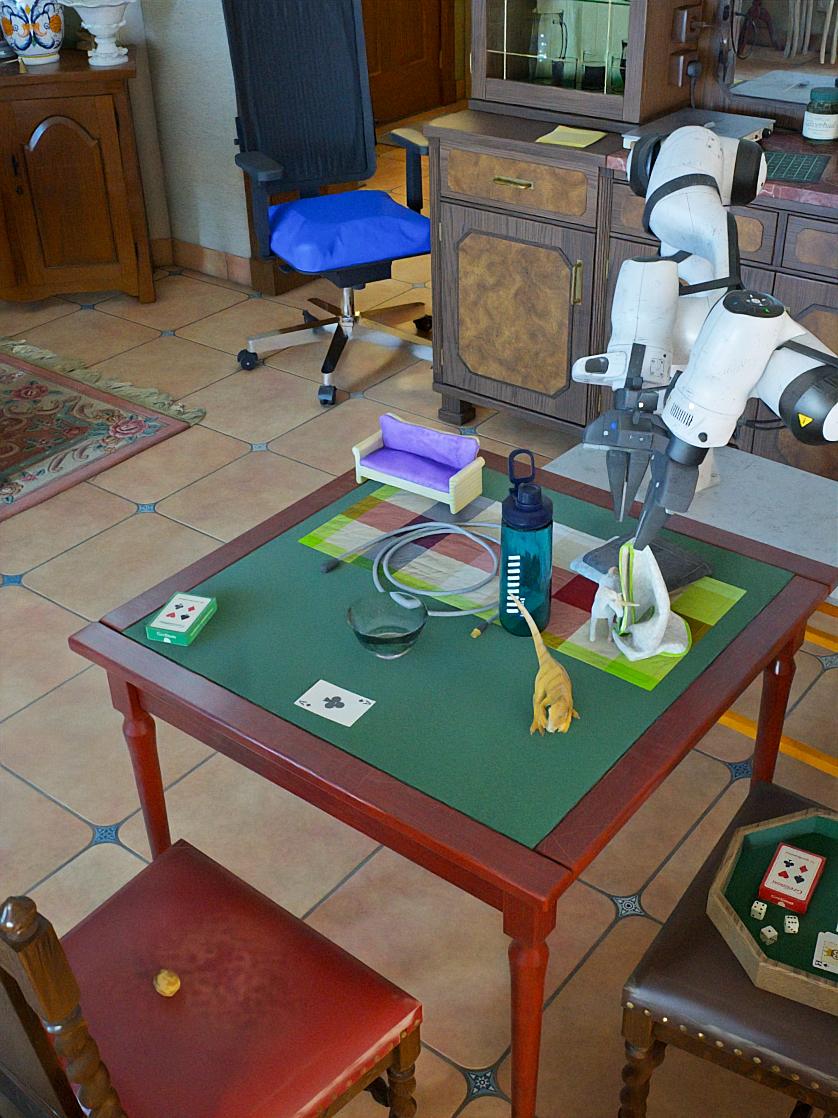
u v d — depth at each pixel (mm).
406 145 4055
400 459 2083
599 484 2473
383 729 1588
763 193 2950
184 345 4502
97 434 3889
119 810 2519
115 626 1790
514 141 3311
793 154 3121
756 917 1635
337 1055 1504
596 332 3436
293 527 2007
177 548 3348
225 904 1688
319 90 4163
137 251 4737
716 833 2429
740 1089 1966
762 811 1817
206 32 4543
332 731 1587
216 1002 1560
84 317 4750
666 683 1653
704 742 2651
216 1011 1549
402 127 7008
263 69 4054
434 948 2211
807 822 1748
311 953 1618
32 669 2917
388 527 1999
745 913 1645
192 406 4078
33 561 3310
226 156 4755
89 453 3781
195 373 4296
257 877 2361
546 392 3628
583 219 3305
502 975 2159
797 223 2949
